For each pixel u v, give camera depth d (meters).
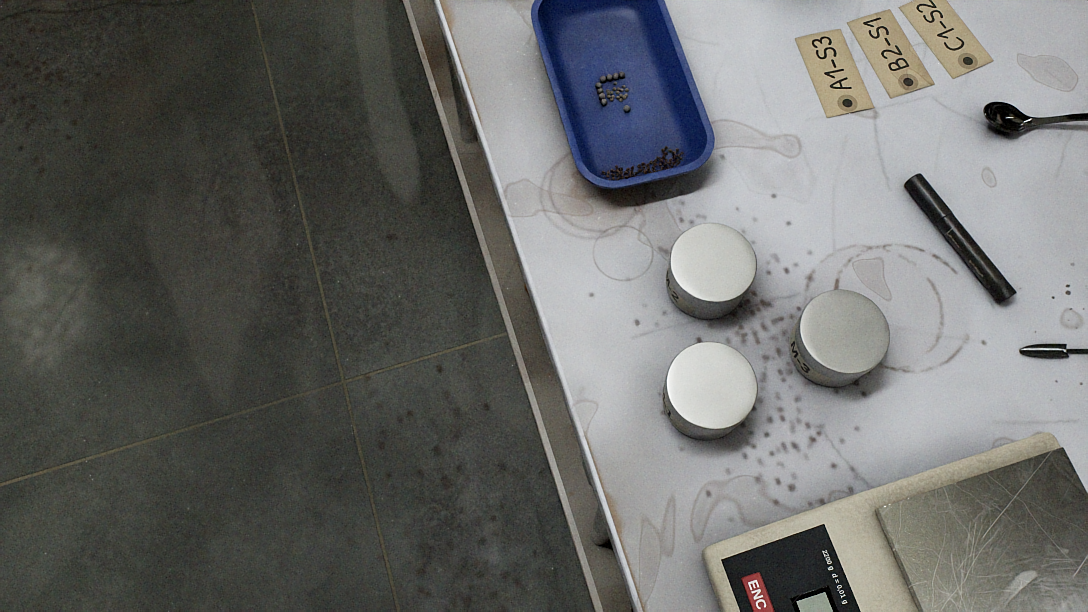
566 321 0.802
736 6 0.922
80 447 1.681
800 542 0.673
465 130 1.542
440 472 1.656
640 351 0.791
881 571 0.654
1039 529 0.653
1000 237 0.826
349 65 1.978
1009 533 0.653
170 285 1.796
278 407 1.703
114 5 2.044
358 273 1.800
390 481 1.651
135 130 1.925
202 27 2.019
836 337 0.743
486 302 1.774
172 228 1.841
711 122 0.873
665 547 0.731
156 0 2.047
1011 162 0.853
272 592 1.584
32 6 2.046
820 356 0.737
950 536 0.652
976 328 0.795
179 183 1.878
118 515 1.636
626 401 0.775
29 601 1.584
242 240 1.829
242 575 1.595
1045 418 0.765
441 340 1.747
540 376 1.427
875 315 0.749
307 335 1.755
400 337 1.751
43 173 1.891
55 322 1.771
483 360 1.732
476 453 1.667
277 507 1.637
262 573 1.596
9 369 1.738
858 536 0.663
